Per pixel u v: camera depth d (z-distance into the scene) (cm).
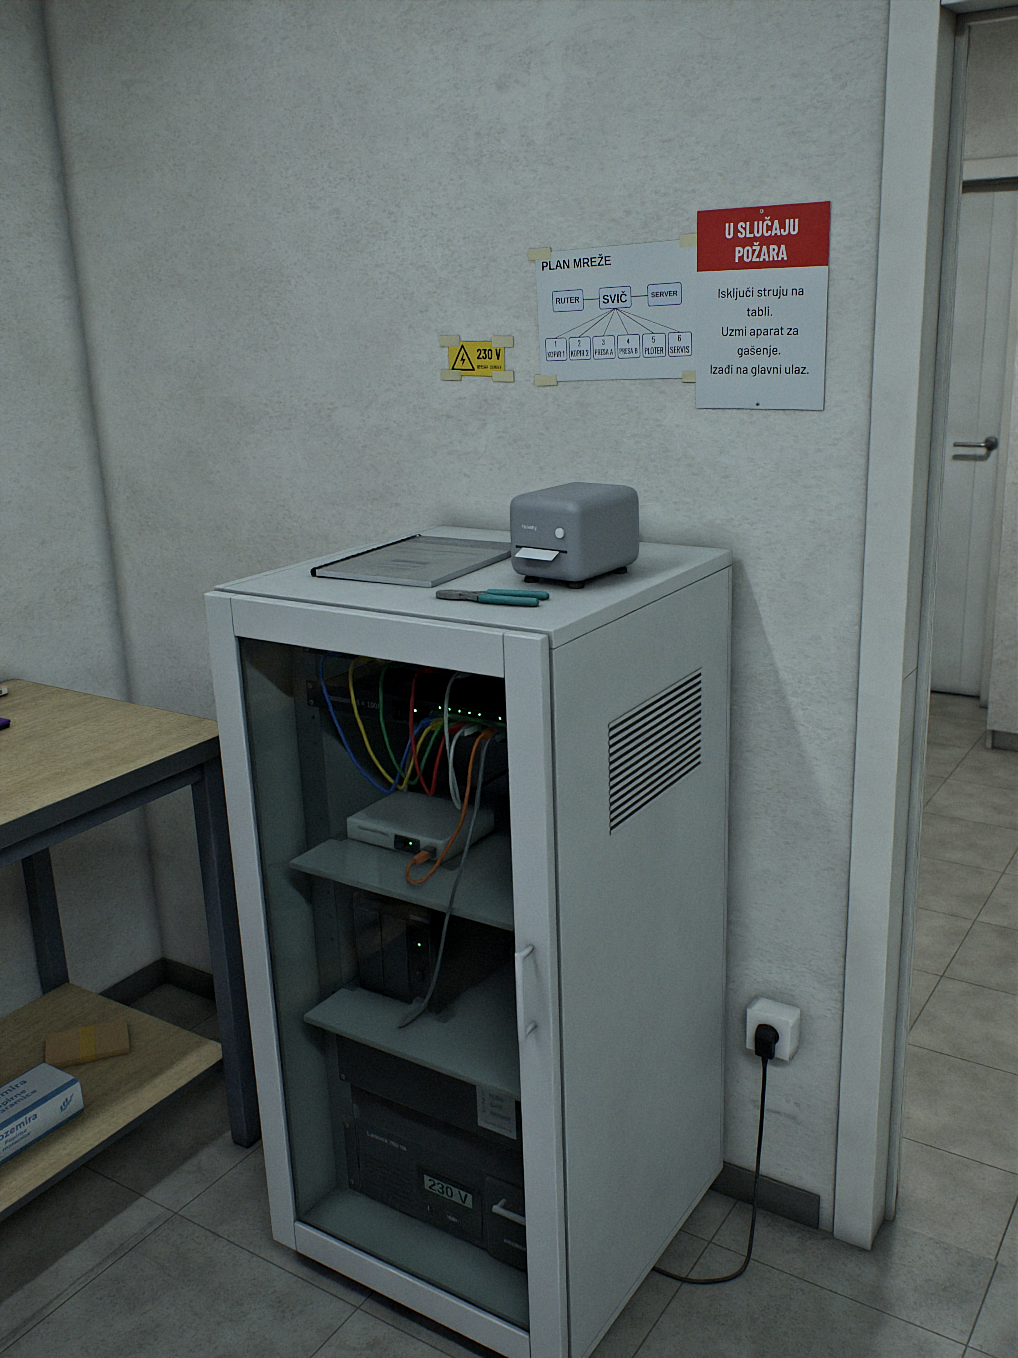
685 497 205.3
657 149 192.7
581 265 204.6
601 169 198.6
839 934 210.4
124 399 273.2
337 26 218.7
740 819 215.2
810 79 177.8
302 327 240.5
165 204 251.8
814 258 183.6
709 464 201.4
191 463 266.8
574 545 174.0
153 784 222.3
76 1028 264.2
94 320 271.9
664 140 191.8
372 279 228.5
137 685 296.1
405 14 210.8
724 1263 220.6
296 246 236.2
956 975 309.2
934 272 179.8
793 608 199.8
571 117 199.1
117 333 269.0
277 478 254.2
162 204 252.2
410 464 234.6
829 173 179.6
